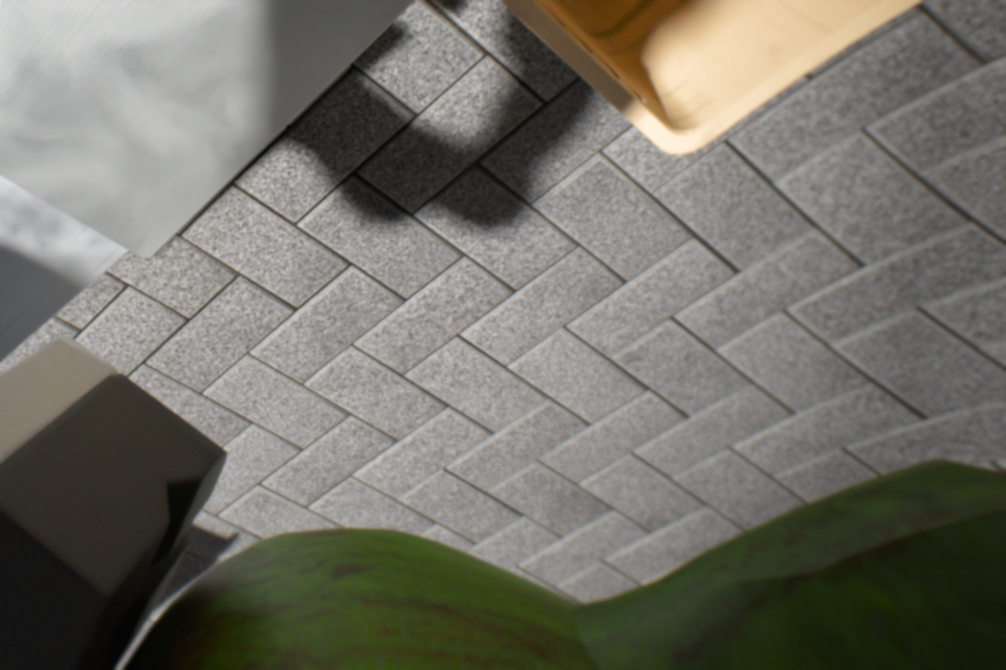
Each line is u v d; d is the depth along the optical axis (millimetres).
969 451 1315
